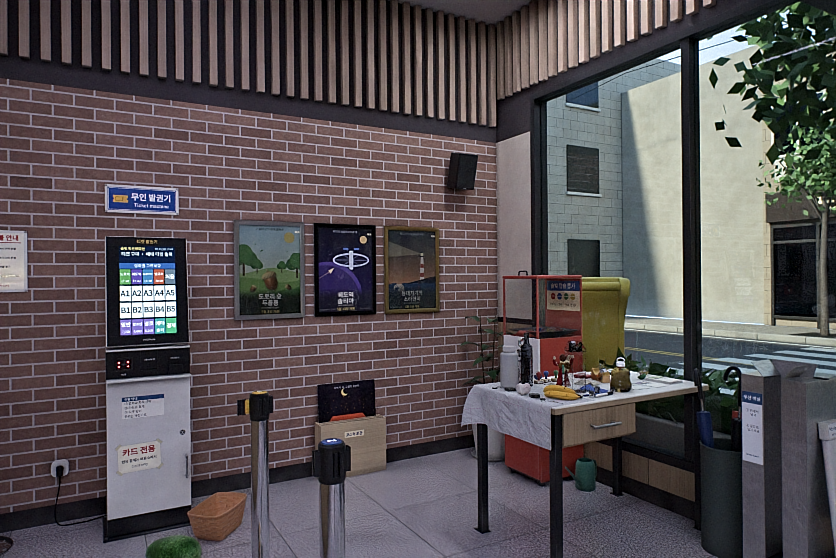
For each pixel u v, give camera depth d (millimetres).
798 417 2289
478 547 2782
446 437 4312
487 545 2802
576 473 3535
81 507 3165
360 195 3983
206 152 3493
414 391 4181
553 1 3932
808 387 2271
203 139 3485
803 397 2272
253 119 3631
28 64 3059
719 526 2656
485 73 4454
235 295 3552
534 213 4159
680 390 2847
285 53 3731
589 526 3004
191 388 3444
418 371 4198
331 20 3844
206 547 2808
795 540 2302
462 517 3131
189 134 3446
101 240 3219
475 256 4448
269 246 3669
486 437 2954
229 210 3557
